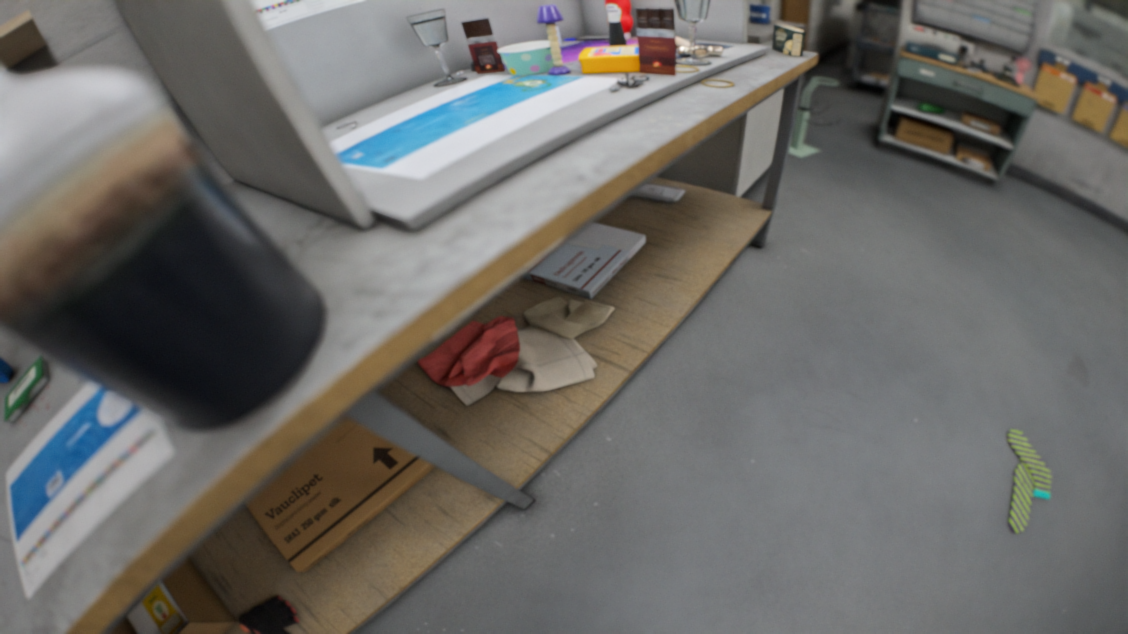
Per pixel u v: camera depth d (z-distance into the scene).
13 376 0.395
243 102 0.321
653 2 0.828
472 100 0.633
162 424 0.285
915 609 0.601
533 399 0.979
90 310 0.156
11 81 0.088
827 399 1.059
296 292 0.299
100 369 0.183
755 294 1.361
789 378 1.128
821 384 1.094
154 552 0.213
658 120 0.522
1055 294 1.092
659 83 0.585
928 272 1.299
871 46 2.302
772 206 1.317
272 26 0.496
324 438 0.946
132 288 0.171
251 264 0.249
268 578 0.723
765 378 1.143
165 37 0.291
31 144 0.094
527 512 0.990
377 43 0.661
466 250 0.371
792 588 0.737
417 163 0.471
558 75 0.682
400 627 0.796
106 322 0.166
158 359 0.202
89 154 0.125
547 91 0.610
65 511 0.225
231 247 0.229
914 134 1.785
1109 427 0.683
